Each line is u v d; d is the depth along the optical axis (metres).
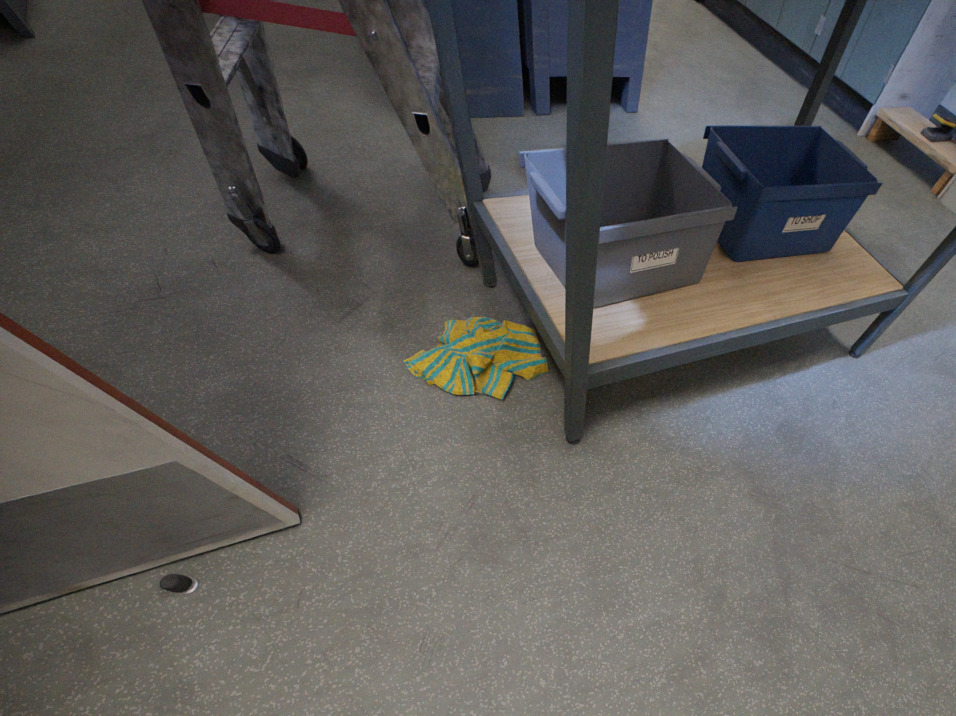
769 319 0.831
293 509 0.697
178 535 0.600
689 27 2.094
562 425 0.887
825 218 0.872
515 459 0.832
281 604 0.651
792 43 1.959
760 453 0.939
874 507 0.921
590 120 0.368
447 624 0.676
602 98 0.358
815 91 0.970
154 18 0.652
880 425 1.039
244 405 0.792
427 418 0.843
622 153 0.754
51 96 1.100
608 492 0.832
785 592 0.796
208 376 0.807
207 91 0.734
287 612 0.648
